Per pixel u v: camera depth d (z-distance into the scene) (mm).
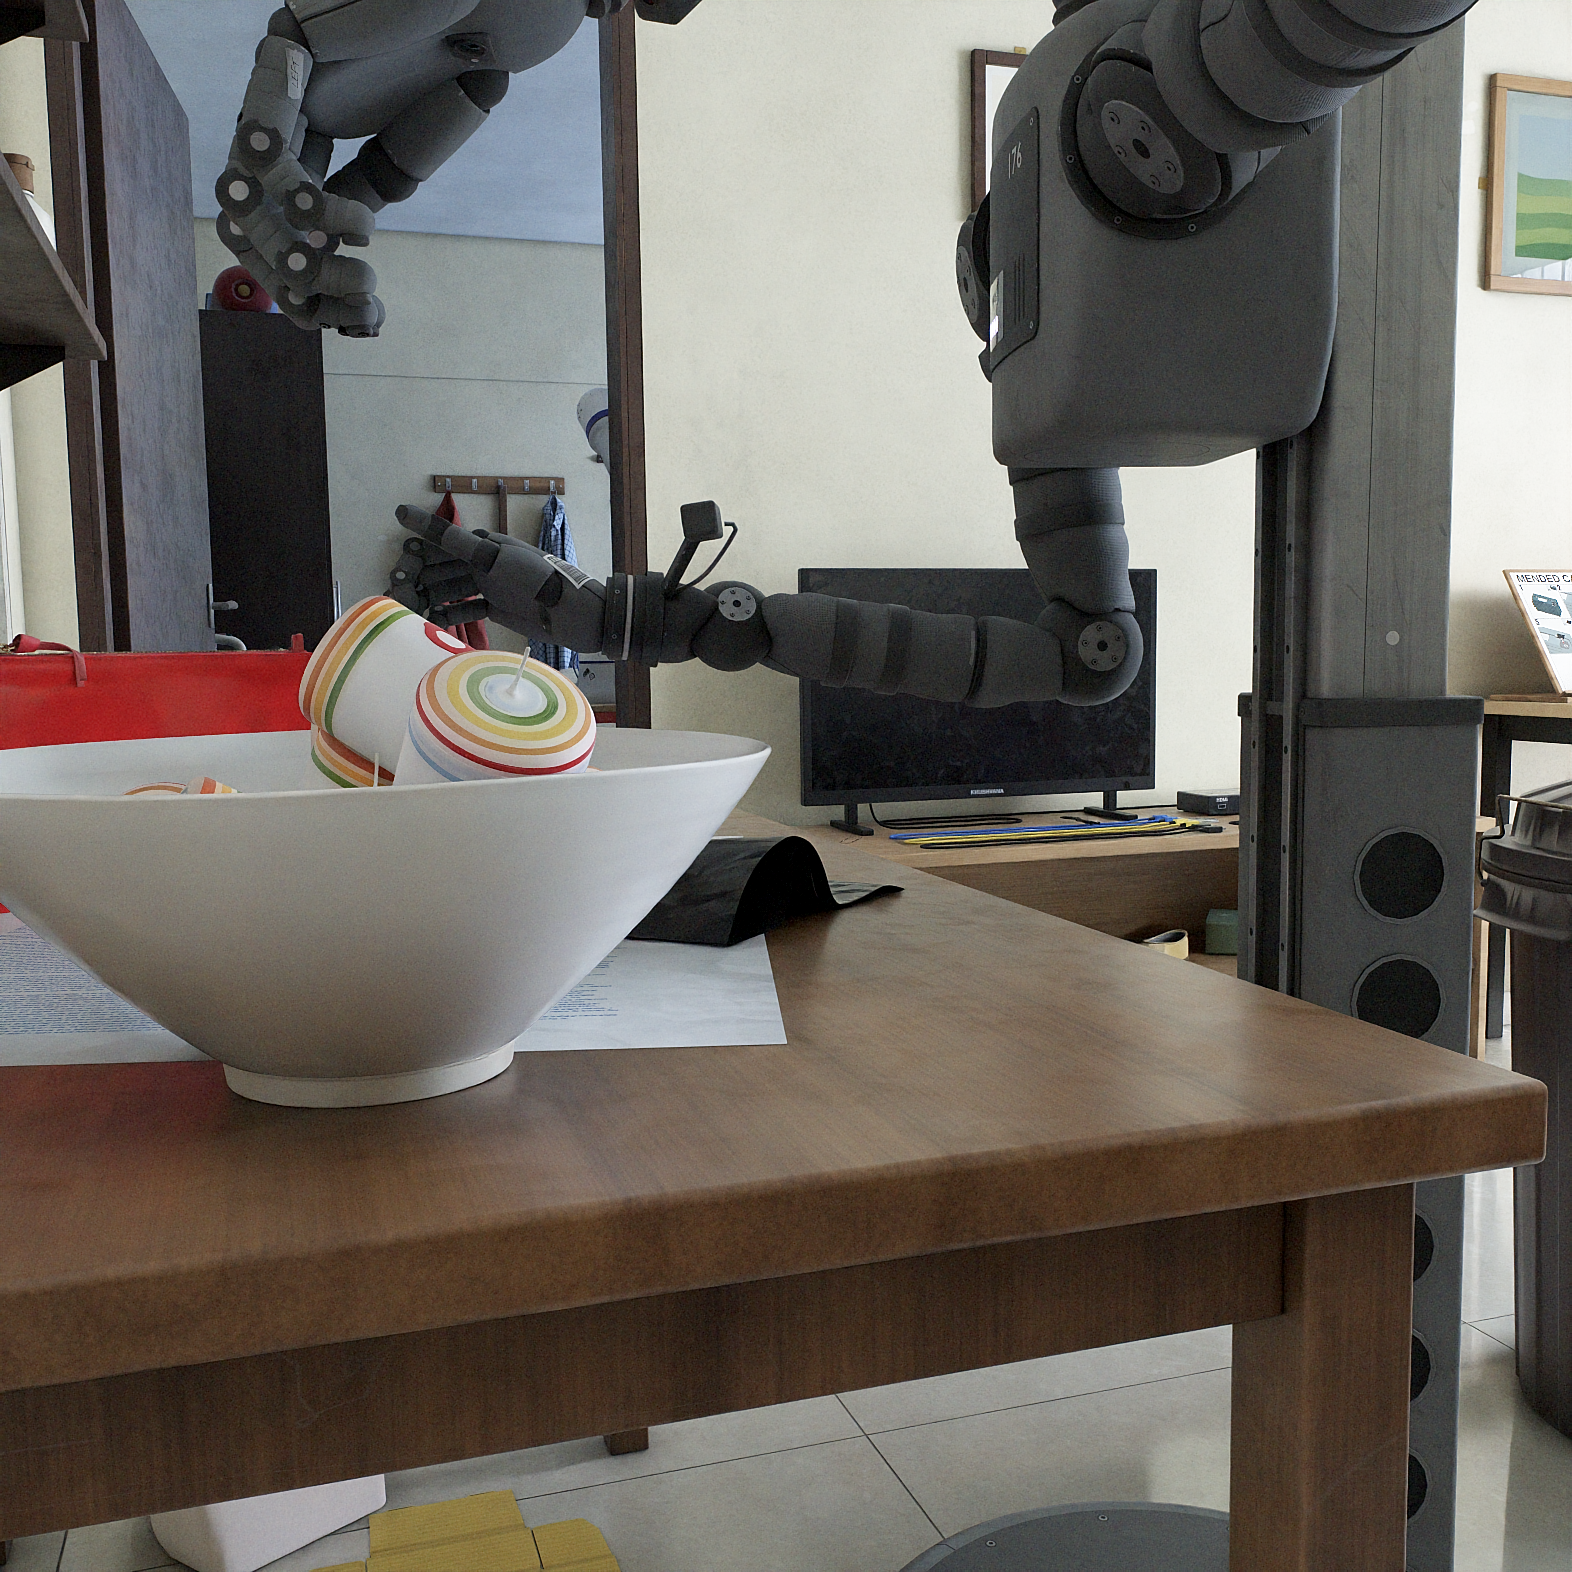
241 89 5159
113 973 453
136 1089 514
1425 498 885
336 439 6935
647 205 2763
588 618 1036
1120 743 2992
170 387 3137
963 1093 496
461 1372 435
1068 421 836
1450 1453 931
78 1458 404
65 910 427
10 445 2448
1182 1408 1800
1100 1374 1886
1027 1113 474
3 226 1038
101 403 2654
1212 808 2983
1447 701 883
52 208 2466
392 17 474
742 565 2878
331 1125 472
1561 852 1655
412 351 6996
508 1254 395
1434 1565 937
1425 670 895
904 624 1064
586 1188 414
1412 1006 901
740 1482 1655
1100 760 2981
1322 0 544
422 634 520
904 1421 1779
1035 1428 1759
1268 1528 537
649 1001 629
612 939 500
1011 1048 549
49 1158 445
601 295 7241
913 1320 478
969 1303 484
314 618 5648
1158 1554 1142
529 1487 1651
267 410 5534
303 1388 421
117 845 399
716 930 742
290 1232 385
